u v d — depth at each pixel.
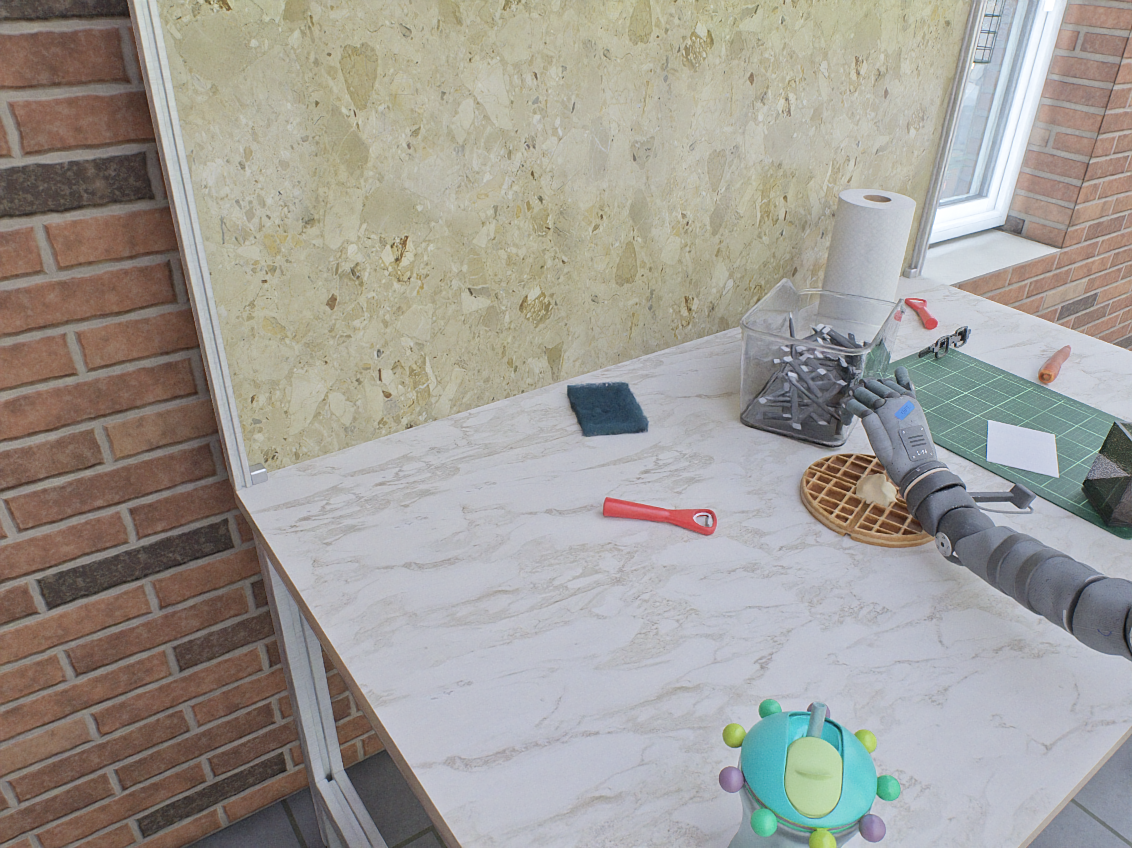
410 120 0.938
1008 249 2.270
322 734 1.216
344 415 1.056
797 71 1.271
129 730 1.205
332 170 0.910
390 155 0.942
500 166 1.034
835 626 0.824
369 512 0.962
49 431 0.961
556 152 1.074
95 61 0.830
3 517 0.972
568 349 1.238
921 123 1.520
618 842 0.619
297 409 1.012
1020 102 2.215
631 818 0.637
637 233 1.220
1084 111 2.141
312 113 0.870
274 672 1.318
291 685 1.140
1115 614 0.662
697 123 1.196
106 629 1.114
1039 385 1.290
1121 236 2.491
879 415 0.948
